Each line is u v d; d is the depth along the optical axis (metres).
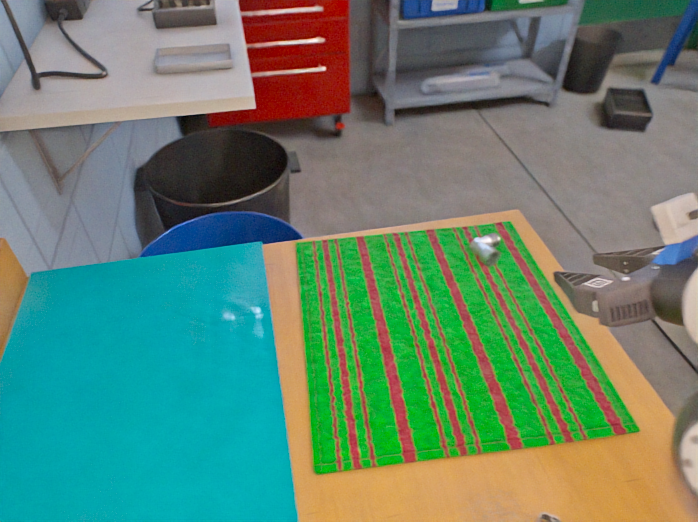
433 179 2.483
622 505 0.507
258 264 0.754
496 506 0.506
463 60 3.139
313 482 0.523
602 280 0.526
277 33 2.339
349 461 0.534
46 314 0.687
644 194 2.380
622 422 0.565
